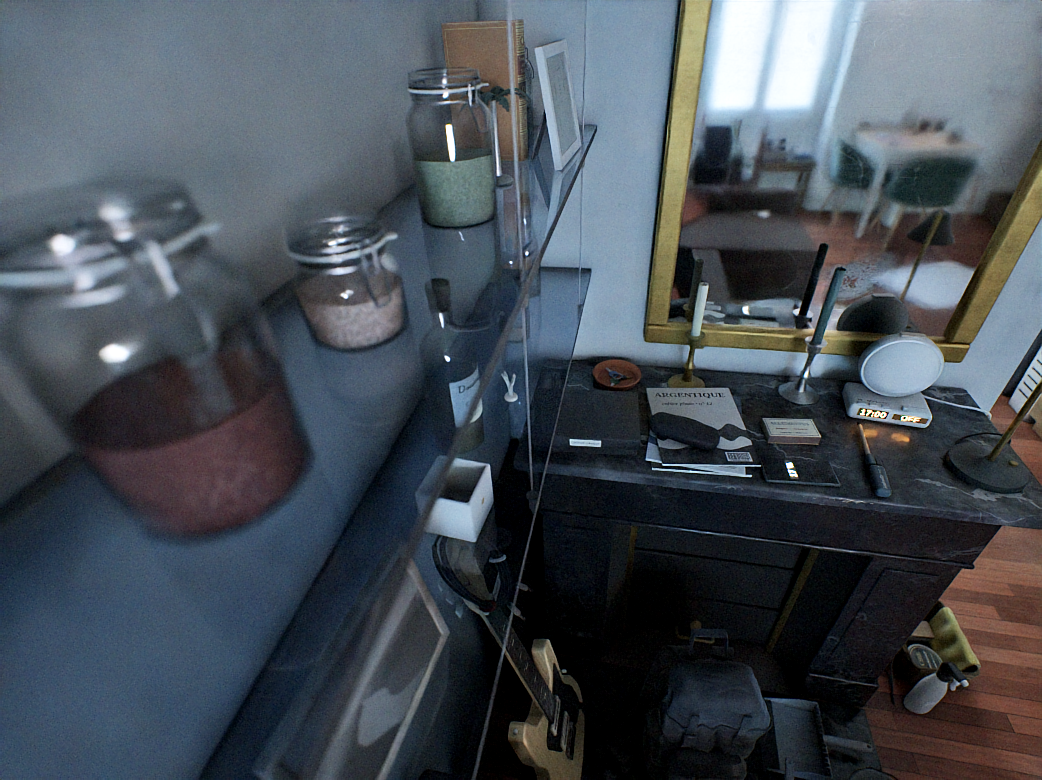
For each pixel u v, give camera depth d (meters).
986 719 1.598
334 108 0.602
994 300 1.167
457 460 0.695
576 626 1.705
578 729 1.489
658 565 1.667
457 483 0.723
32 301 0.200
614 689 1.707
